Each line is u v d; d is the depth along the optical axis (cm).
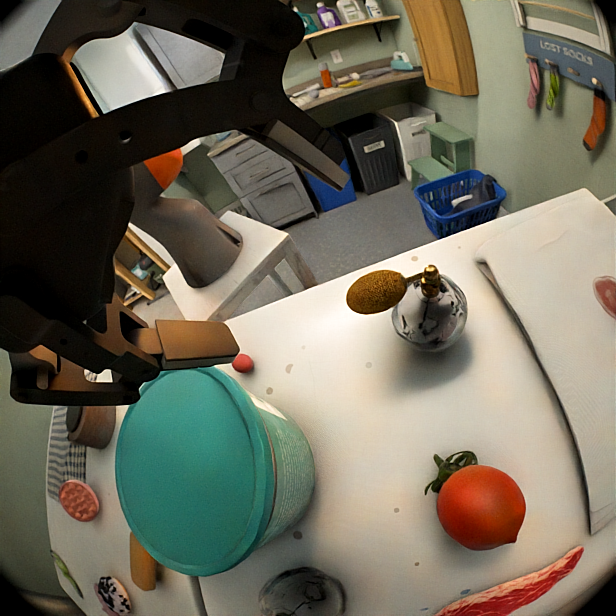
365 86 119.7
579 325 13.9
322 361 24.8
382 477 16.6
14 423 34.3
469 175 134.6
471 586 7.4
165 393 16.6
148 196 51.6
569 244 17.8
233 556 8.3
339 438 19.9
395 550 12.4
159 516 10.8
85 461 29.7
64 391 5.9
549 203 22.5
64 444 35.0
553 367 13.7
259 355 28.1
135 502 11.9
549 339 14.8
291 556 14.5
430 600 8.0
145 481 12.7
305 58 136.5
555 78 34.6
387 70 121.1
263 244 71.1
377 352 23.0
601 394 10.0
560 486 9.0
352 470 17.8
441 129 131.1
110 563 15.8
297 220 209.8
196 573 7.8
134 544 15.5
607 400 9.3
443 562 10.1
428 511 13.5
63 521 22.2
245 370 25.7
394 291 16.5
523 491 10.7
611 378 9.9
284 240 69.2
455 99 113.0
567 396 11.8
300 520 16.5
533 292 17.4
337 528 15.2
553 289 16.7
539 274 18.0
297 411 22.8
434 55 87.4
